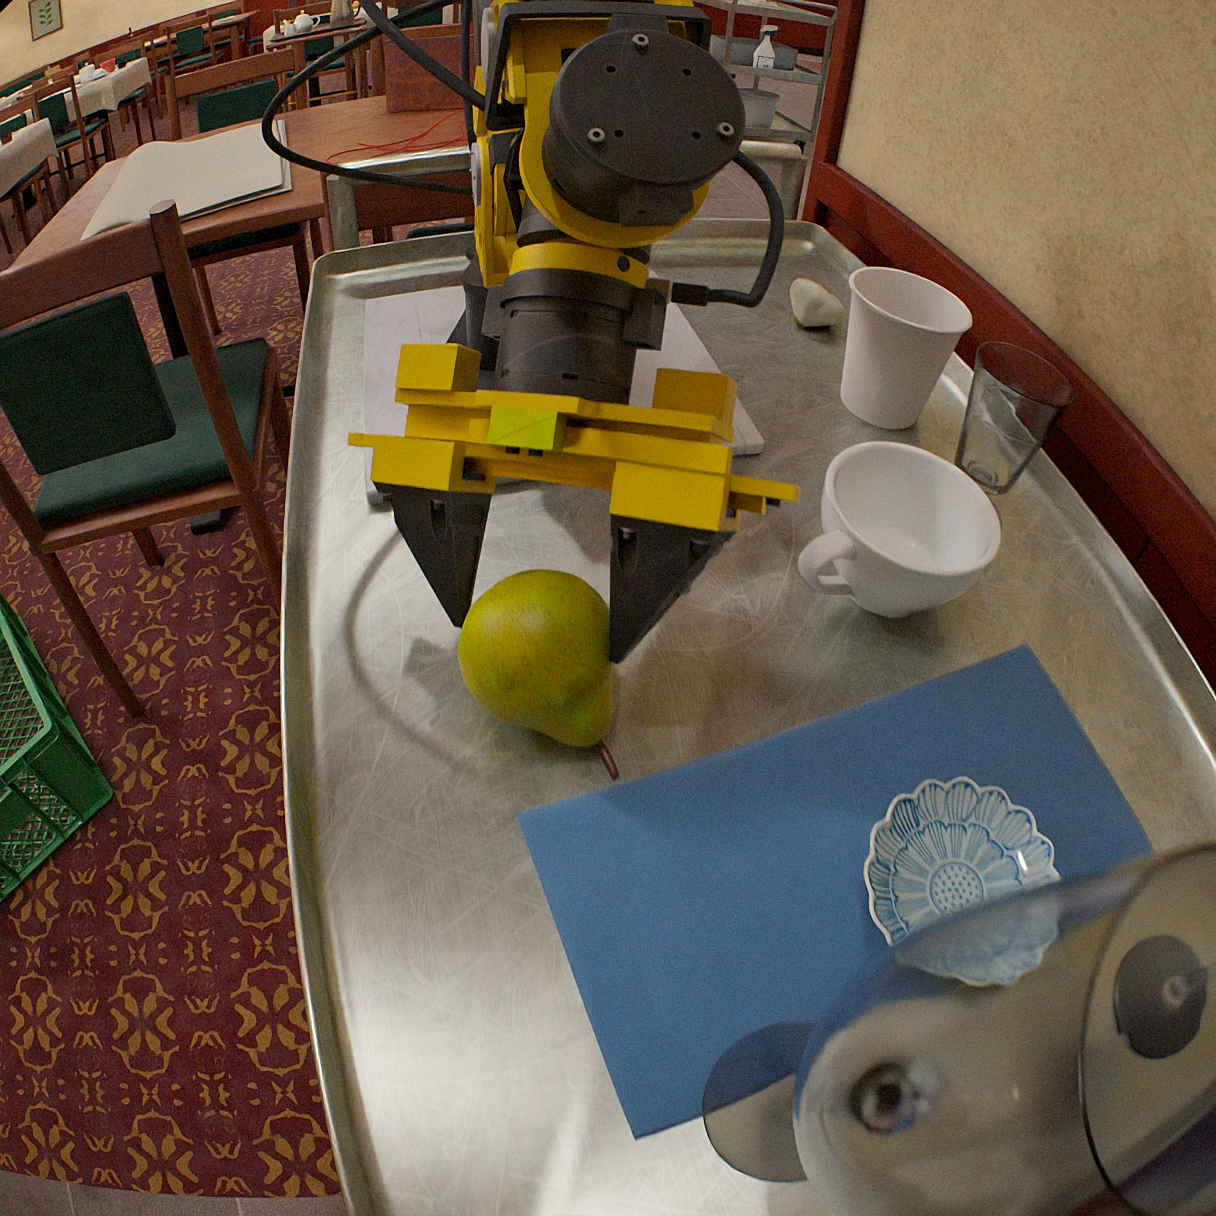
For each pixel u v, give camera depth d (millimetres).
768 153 641
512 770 340
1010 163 478
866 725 361
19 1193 641
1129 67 320
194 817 1144
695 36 239
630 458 285
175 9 4814
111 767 1179
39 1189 661
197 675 1322
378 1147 230
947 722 364
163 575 1469
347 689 360
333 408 498
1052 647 404
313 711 350
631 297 288
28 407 740
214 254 1540
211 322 2045
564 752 347
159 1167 759
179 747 1223
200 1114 833
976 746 357
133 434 850
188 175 1098
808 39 6475
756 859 317
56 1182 682
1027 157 457
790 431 507
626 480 288
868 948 292
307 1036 946
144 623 1387
